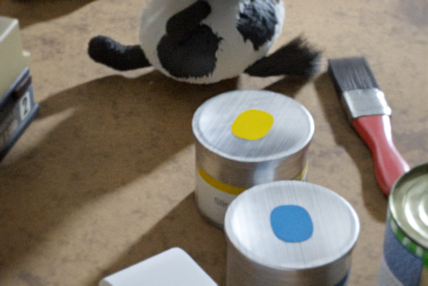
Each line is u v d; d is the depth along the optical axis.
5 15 1.162
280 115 0.912
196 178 0.922
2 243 0.904
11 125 0.984
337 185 0.964
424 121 1.034
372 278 0.879
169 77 1.082
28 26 1.147
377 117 1.015
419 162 0.989
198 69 1.021
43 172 0.972
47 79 1.077
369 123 1.008
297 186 0.845
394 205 0.771
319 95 1.063
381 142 0.988
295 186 0.845
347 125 1.028
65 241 0.907
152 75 1.084
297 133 0.895
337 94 1.062
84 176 0.969
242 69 1.046
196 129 0.896
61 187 0.958
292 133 0.894
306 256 0.788
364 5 1.186
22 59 0.984
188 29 0.992
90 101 1.051
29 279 0.874
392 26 1.156
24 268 0.883
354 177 0.972
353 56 1.091
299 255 0.789
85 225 0.922
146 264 0.727
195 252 0.900
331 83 1.078
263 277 0.793
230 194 0.892
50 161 0.984
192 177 0.970
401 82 1.081
